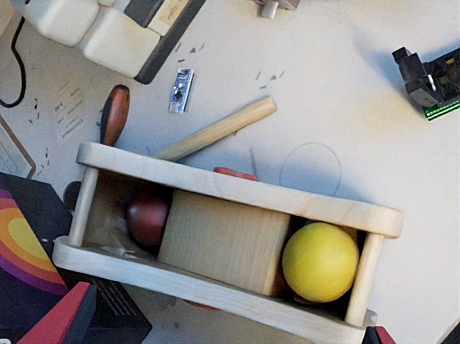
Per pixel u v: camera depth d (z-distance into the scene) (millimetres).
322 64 463
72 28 473
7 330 379
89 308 132
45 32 461
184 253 375
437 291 371
